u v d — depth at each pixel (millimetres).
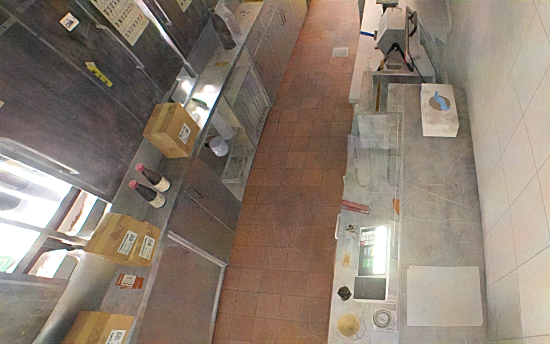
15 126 996
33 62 1042
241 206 2405
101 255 1186
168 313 1569
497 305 703
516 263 605
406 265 825
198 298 1873
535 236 522
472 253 836
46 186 1167
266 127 2896
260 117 2776
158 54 1572
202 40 1941
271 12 2579
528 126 552
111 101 1300
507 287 647
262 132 2867
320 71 3228
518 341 561
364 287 1244
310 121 2909
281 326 2131
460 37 1158
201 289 1911
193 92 1895
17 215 1108
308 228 2443
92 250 1179
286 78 3198
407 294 792
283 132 2860
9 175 1119
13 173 1135
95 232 1216
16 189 1143
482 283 801
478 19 880
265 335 2103
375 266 1298
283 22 2803
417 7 1425
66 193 1152
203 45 1958
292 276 2284
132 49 1413
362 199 1521
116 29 1334
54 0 1114
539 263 501
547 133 476
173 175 1611
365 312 1300
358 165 1603
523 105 572
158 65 1578
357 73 1912
